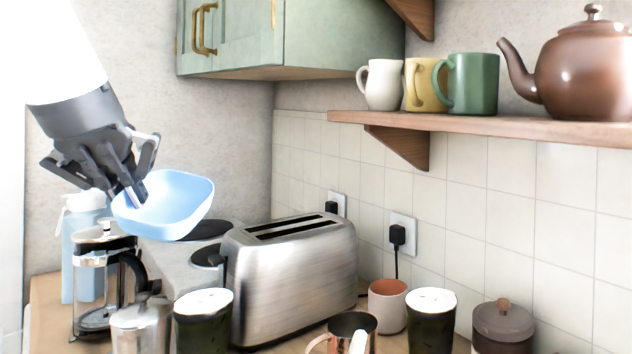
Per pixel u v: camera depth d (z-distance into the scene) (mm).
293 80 1303
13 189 961
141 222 471
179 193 566
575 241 616
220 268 767
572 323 618
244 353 710
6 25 375
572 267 619
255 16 784
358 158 1033
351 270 847
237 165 1336
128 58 1124
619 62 432
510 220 700
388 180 944
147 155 484
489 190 734
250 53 781
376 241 975
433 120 560
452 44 815
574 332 615
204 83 1261
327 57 778
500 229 715
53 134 430
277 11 708
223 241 775
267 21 724
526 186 678
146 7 1151
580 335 608
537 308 661
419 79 673
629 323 559
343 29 802
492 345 580
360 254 1022
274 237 797
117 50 1106
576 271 614
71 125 428
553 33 656
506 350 574
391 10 888
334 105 1136
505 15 723
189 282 817
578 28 472
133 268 719
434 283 832
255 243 732
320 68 769
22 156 970
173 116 1203
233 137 1325
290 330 747
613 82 433
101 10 1080
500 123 479
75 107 425
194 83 1241
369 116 668
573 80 447
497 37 735
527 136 453
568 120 476
